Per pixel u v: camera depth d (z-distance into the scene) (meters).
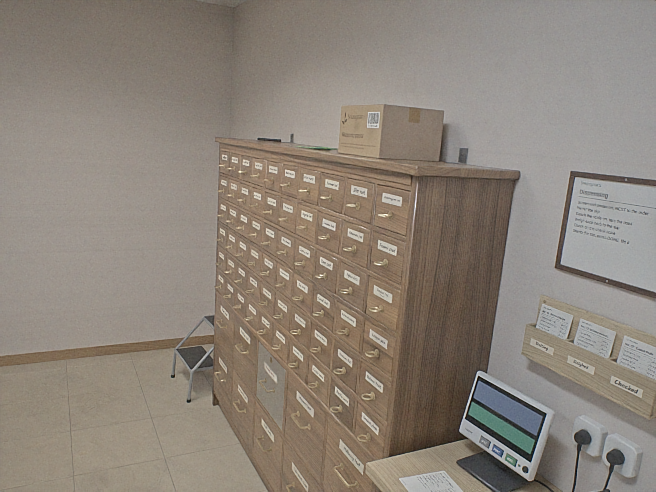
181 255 4.285
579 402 1.465
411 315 1.574
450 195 1.540
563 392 1.511
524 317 1.628
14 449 2.941
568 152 1.470
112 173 3.927
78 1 3.599
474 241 1.619
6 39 3.471
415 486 1.487
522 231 1.624
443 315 1.629
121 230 4.043
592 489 1.438
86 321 4.076
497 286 1.703
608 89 1.359
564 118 1.478
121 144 3.911
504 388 1.545
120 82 3.818
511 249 1.665
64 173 3.789
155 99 3.945
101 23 3.686
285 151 2.253
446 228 1.560
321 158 1.955
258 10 3.584
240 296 2.945
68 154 3.774
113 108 3.835
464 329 1.681
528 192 1.599
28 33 3.516
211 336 4.544
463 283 1.637
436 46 1.955
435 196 1.517
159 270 4.235
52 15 3.552
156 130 3.995
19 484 2.668
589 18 1.400
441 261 1.579
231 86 4.166
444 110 1.927
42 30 3.546
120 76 3.810
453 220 1.565
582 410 1.457
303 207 2.165
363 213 1.747
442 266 1.585
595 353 1.364
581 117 1.431
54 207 3.809
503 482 1.509
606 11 1.357
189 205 4.226
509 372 1.689
